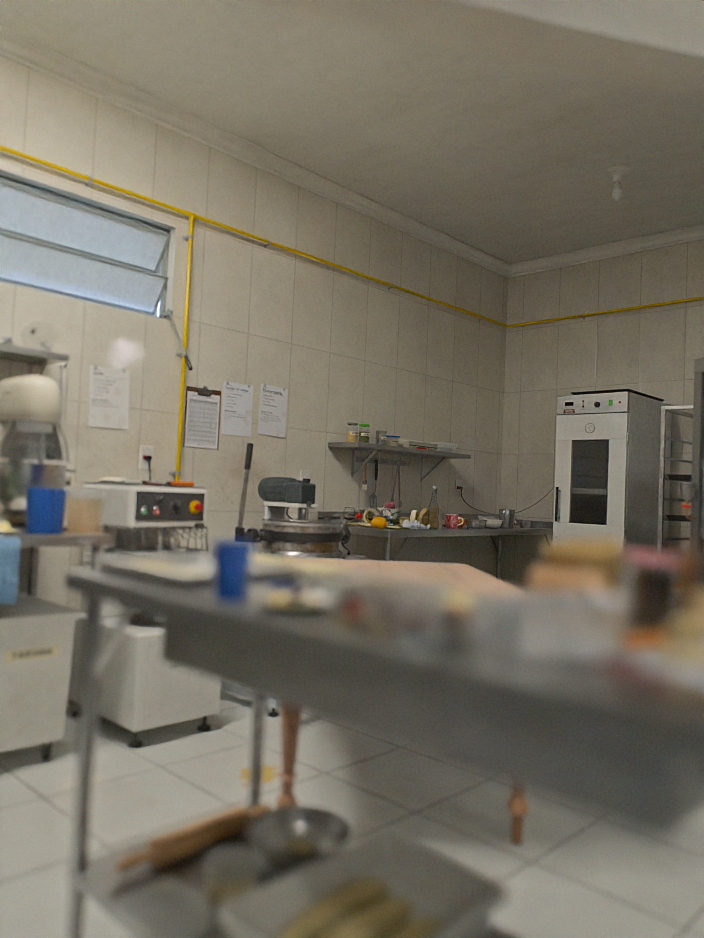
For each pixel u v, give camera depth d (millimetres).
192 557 1898
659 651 1001
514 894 2032
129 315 3713
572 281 5800
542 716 835
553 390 5858
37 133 3379
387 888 1556
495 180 4523
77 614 2854
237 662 1379
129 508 3148
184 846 1694
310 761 2961
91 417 3567
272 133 4050
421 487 5393
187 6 3007
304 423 4565
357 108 3747
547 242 5568
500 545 6005
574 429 4883
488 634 966
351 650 1048
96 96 3579
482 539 5956
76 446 3517
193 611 1325
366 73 3431
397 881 1638
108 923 1816
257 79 3521
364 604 1114
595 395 4794
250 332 4262
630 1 2180
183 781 2706
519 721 961
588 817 2550
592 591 1196
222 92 3651
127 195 3703
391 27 2167
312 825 1818
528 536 5936
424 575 2934
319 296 4653
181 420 3880
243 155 4194
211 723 3381
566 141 3994
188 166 3959
